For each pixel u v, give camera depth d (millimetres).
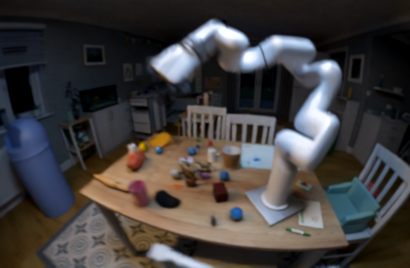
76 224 1008
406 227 695
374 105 1869
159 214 530
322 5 1436
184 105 4797
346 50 2268
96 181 665
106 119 2202
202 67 4692
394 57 1448
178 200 593
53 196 983
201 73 4771
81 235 920
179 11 2185
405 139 1818
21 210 878
